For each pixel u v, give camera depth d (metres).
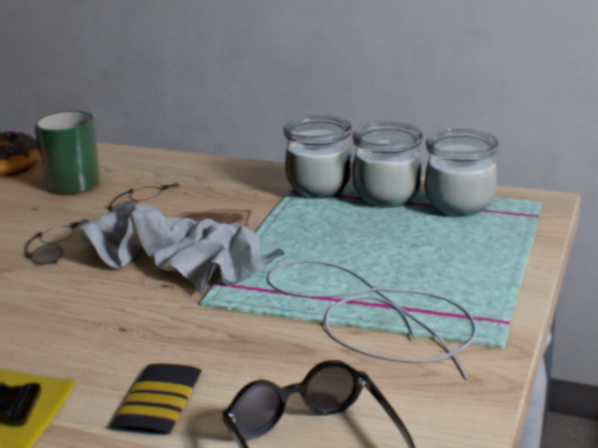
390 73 1.927
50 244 1.219
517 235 1.188
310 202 1.299
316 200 1.304
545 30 1.787
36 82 2.240
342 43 1.937
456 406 0.894
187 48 2.065
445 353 0.972
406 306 1.048
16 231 1.264
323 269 1.130
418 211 1.261
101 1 2.092
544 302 1.053
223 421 0.841
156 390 0.920
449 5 1.831
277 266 1.141
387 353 0.976
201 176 1.404
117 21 2.098
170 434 0.873
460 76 1.879
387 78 1.934
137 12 2.072
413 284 1.090
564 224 1.220
